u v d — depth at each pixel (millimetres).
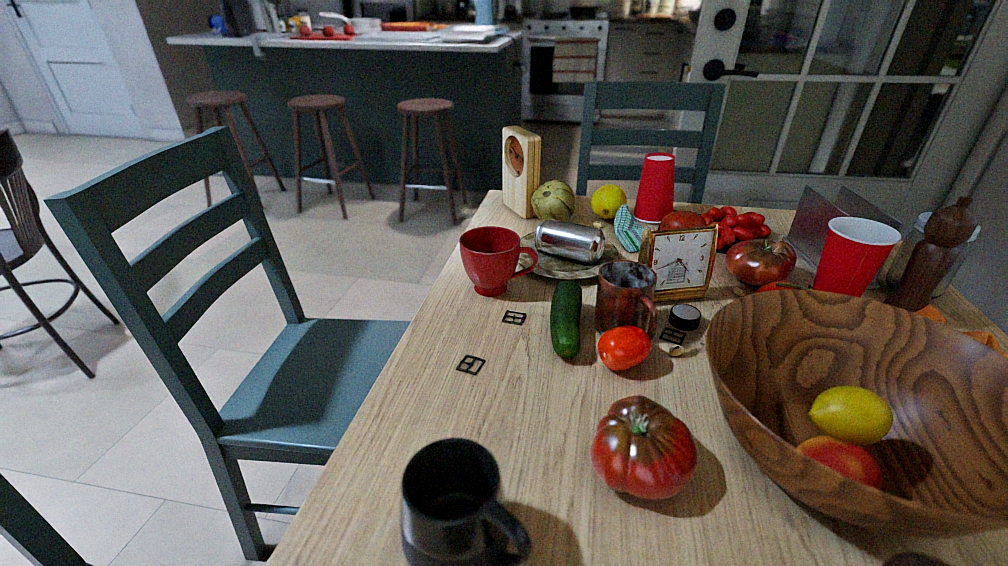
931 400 530
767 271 784
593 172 1561
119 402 1641
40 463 1438
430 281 2289
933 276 680
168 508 1312
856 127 1581
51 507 1319
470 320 751
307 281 2293
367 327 1239
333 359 1134
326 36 2801
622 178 1570
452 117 3039
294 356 1144
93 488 1366
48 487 1370
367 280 2299
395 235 2704
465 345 700
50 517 1295
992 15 1374
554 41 4327
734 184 1727
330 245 2604
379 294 2196
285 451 959
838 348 589
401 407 599
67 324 2014
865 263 702
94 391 1686
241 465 1425
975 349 506
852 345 583
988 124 1491
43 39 4029
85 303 2144
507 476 515
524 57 4445
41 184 3385
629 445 474
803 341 599
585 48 4247
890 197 1668
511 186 1079
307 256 2501
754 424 421
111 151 4034
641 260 763
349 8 4572
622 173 1561
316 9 4459
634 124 4700
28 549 681
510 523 374
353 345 1178
